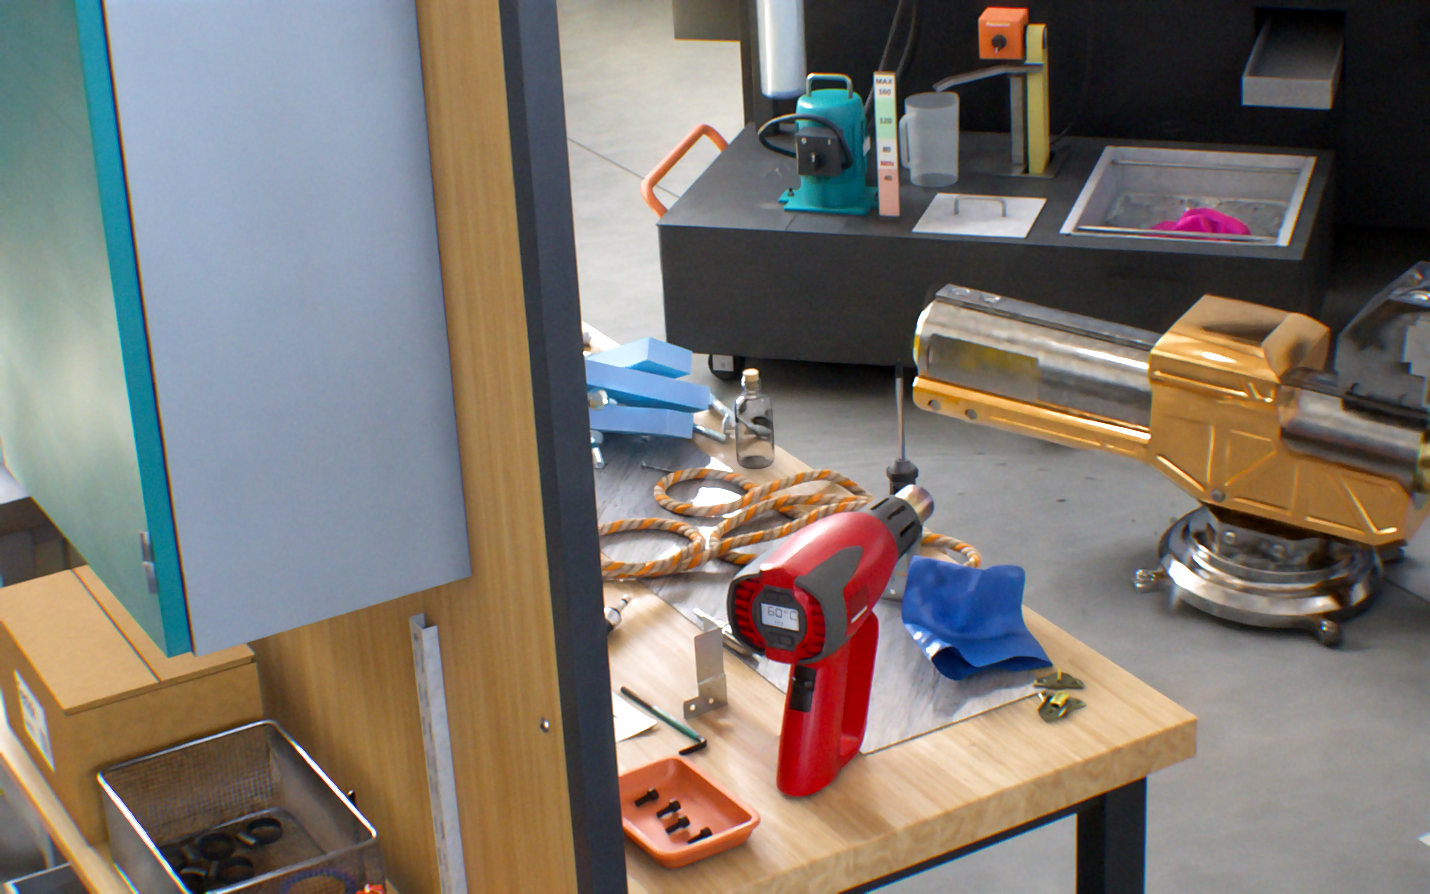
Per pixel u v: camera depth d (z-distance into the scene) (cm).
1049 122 571.2
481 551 218.0
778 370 550.3
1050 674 249.6
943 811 230.8
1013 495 493.2
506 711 222.0
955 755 238.8
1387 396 427.3
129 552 212.9
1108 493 491.6
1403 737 410.1
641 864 226.3
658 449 299.3
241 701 265.7
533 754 219.2
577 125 699.9
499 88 193.2
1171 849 387.4
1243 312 444.8
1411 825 388.3
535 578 209.6
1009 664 251.9
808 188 532.6
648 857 227.2
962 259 515.7
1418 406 425.9
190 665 263.3
